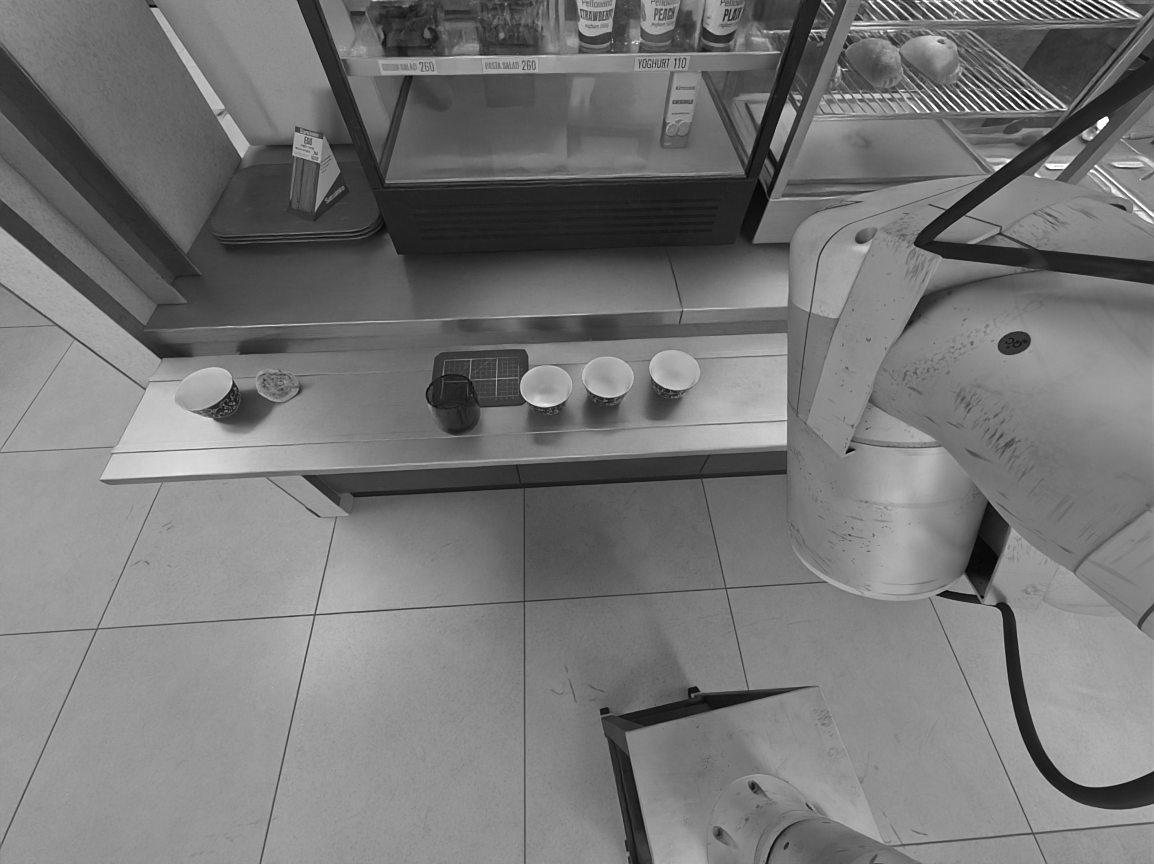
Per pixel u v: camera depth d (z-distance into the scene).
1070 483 0.124
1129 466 0.112
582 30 0.698
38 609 1.417
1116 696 1.330
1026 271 0.144
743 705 0.649
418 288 0.884
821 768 0.612
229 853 1.131
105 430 1.751
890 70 0.791
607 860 1.133
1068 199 0.148
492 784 1.208
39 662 1.342
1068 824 1.179
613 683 1.332
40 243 0.663
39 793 1.187
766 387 0.839
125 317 0.789
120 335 0.801
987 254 0.134
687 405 0.816
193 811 1.172
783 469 1.561
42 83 0.677
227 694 1.306
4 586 1.452
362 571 1.489
